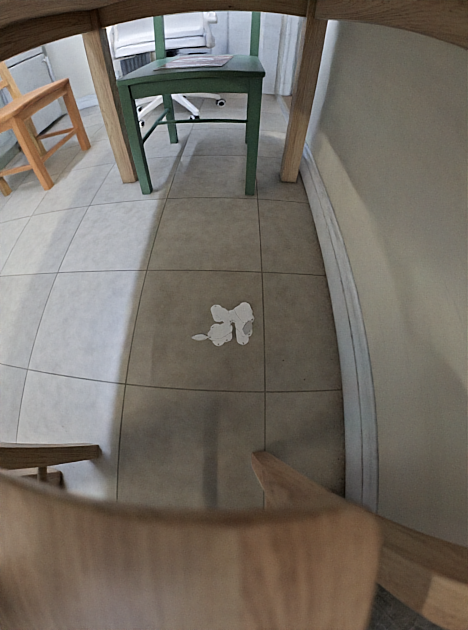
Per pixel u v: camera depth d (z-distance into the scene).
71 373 0.571
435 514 0.201
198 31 0.721
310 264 0.729
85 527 0.089
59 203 0.880
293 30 1.003
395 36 0.205
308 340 0.624
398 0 0.090
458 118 0.175
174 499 0.452
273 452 0.505
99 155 1.054
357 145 0.478
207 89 0.527
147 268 0.716
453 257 0.248
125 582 0.076
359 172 0.493
